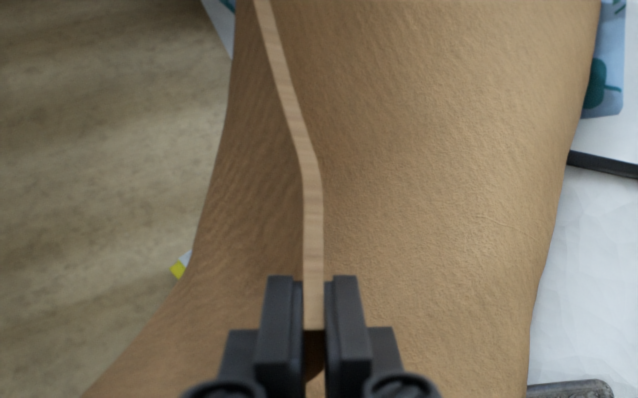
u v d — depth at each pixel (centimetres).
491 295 20.3
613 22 26.1
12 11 26.4
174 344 16.8
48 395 20.7
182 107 25.8
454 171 21.1
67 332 21.6
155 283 22.7
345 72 20.9
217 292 16.3
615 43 26.2
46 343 21.4
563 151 22.9
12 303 21.7
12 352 21.1
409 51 21.2
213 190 17.3
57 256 22.6
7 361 21.0
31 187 23.5
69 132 24.6
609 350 24.1
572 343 24.0
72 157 24.2
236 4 15.3
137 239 23.3
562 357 23.7
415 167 21.4
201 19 27.6
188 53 26.8
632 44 30.6
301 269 13.6
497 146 21.3
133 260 22.9
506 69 21.7
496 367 20.1
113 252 23.0
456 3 21.4
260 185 14.7
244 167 15.4
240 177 15.7
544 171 21.8
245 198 15.5
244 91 15.0
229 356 10.6
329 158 21.5
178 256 23.2
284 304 10.9
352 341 10.0
